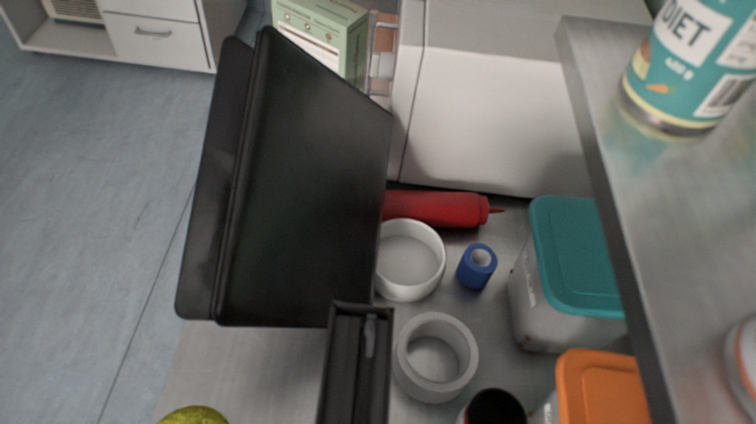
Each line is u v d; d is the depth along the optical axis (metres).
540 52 0.609
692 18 0.291
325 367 0.342
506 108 0.657
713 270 0.267
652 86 0.328
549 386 0.627
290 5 0.776
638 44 0.400
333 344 0.359
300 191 0.505
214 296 0.420
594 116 0.338
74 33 2.309
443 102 0.657
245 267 0.441
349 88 0.582
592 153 0.330
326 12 0.762
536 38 0.627
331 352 0.355
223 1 2.250
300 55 0.508
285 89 0.488
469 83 0.629
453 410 0.597
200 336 0.624
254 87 0.459
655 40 0.320
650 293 0.254
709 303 0.254
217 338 0.624
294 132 0.498
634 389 0.458
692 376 0.229
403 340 0.595
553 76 0.611
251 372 0.602
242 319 0.440
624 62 0.382
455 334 0.620
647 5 0.786
